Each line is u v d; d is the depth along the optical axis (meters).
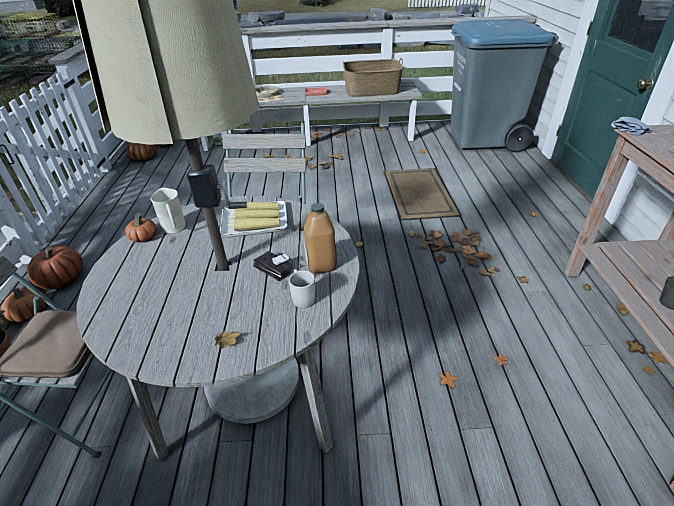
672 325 1.860
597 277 2.473
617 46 2.785
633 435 1.720
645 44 2.557
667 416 1.778
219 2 0.957
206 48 0.961
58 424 1.850
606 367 1.985
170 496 1.602
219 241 1.458
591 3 2.953
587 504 1.525
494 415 1.816
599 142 2.993
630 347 2.063
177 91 0.973
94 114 3.632
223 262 1.513
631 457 1.651
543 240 2.768
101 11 0.880
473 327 2.208
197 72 0.969
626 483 1.575
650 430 1.734
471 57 3.300
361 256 2.703
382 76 3.679
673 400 1.835
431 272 2.560
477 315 2.273
